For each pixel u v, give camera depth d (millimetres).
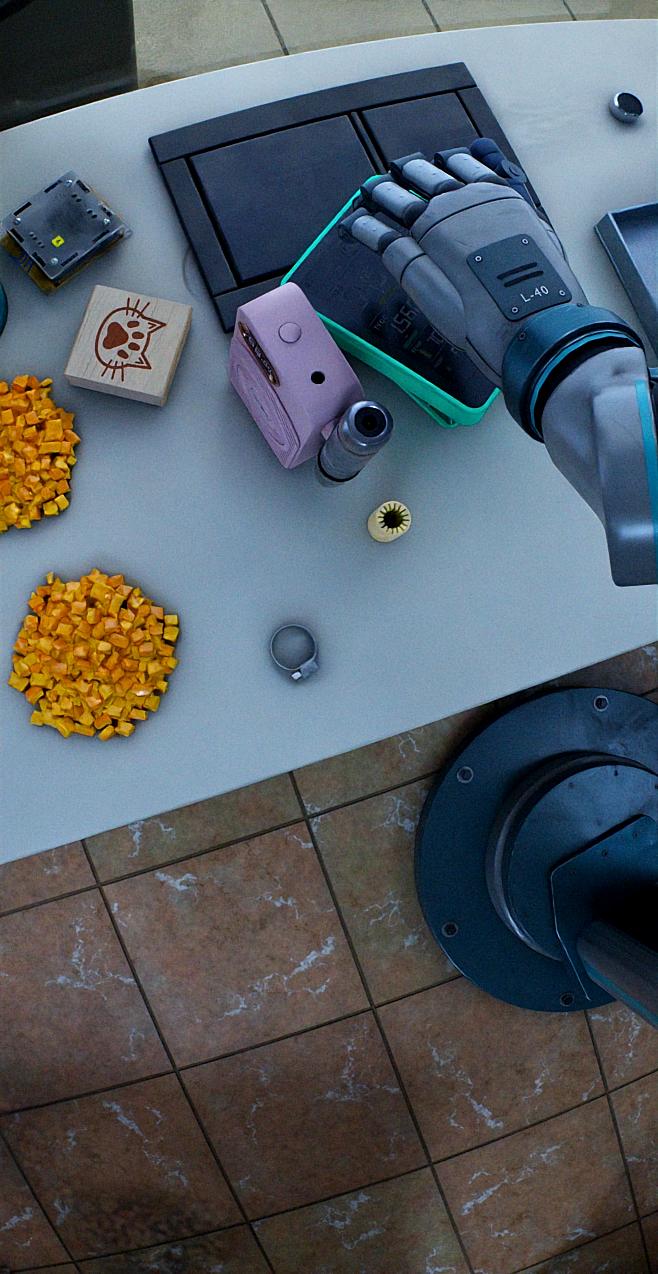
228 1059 1526
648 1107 1616
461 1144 1573
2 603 619
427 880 1520
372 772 1558
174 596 633
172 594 632
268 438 631
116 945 1507
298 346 502
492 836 1515
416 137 640
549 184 667
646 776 1466
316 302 596
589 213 670
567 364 381
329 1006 1547
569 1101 1597
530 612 660
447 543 654
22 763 620
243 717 637
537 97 667
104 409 628
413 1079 1563
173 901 1519
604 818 1457
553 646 662
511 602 659
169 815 1520
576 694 1550
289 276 597
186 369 634
